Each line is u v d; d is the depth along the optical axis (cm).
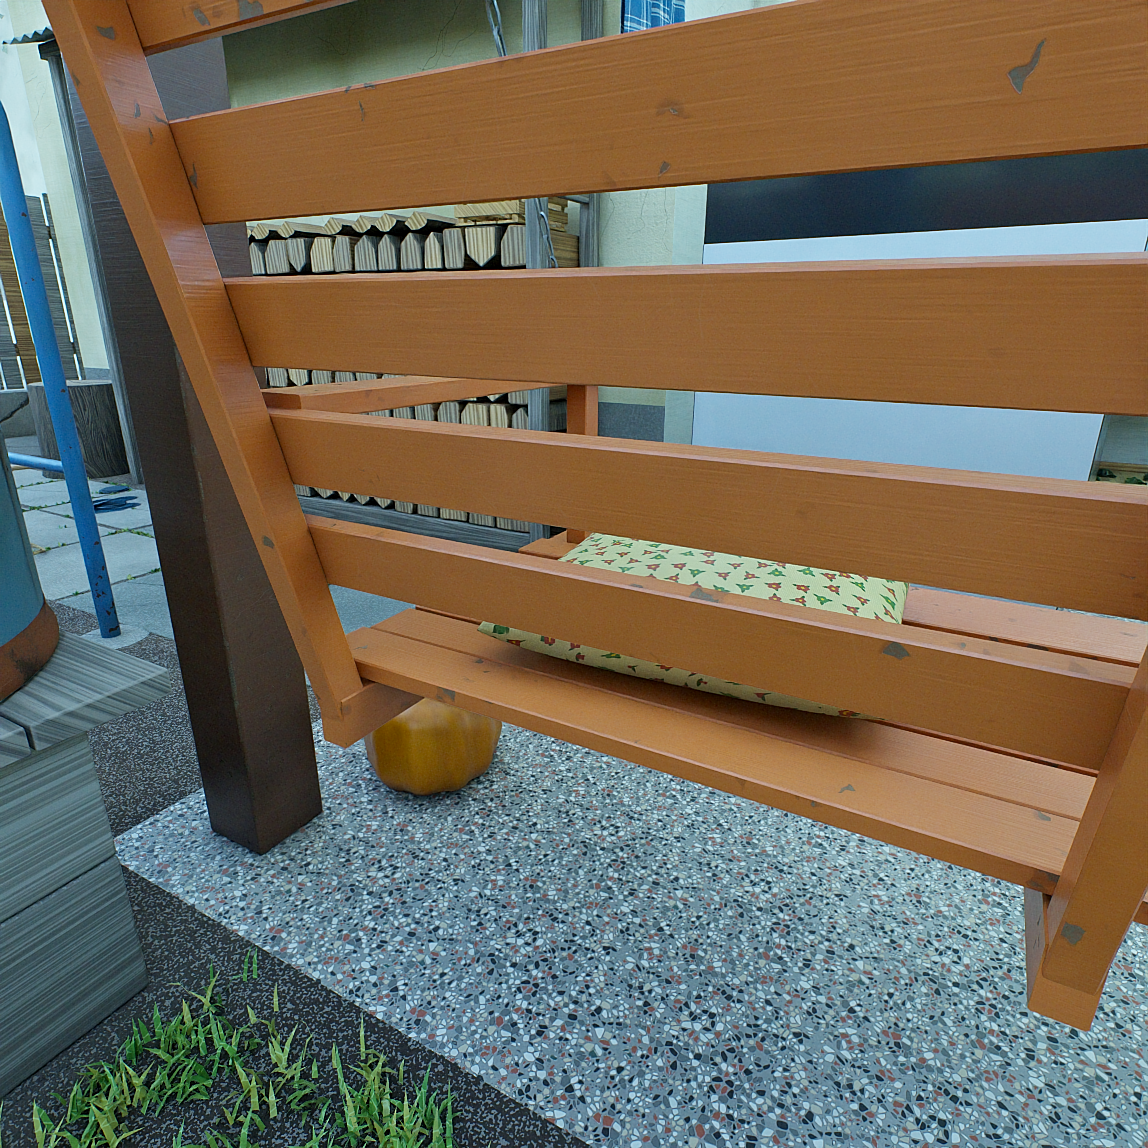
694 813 117.5
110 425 356.7
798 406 149.5
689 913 97.7
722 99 29.5
